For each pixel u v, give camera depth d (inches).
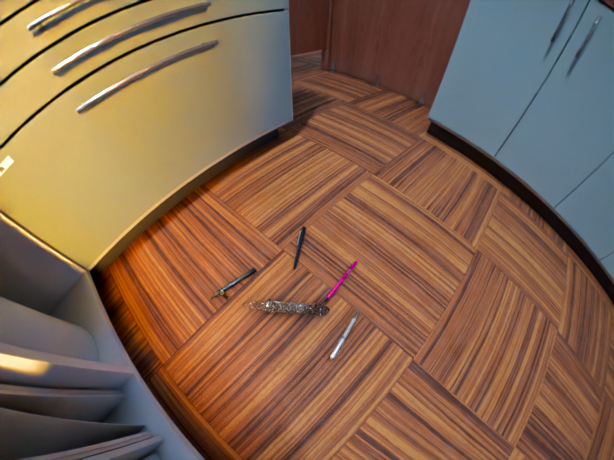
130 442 10.77
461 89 23.12
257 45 15.88
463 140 30.06
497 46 14.44
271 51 17.47
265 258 23.75
